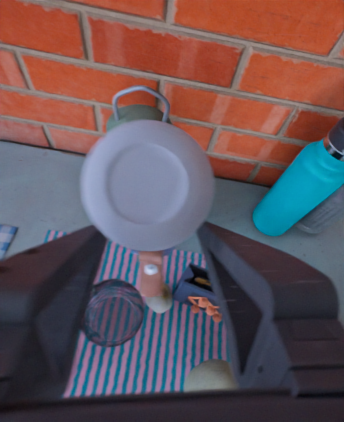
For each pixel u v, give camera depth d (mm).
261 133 462
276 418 55
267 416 55
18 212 475
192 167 103
